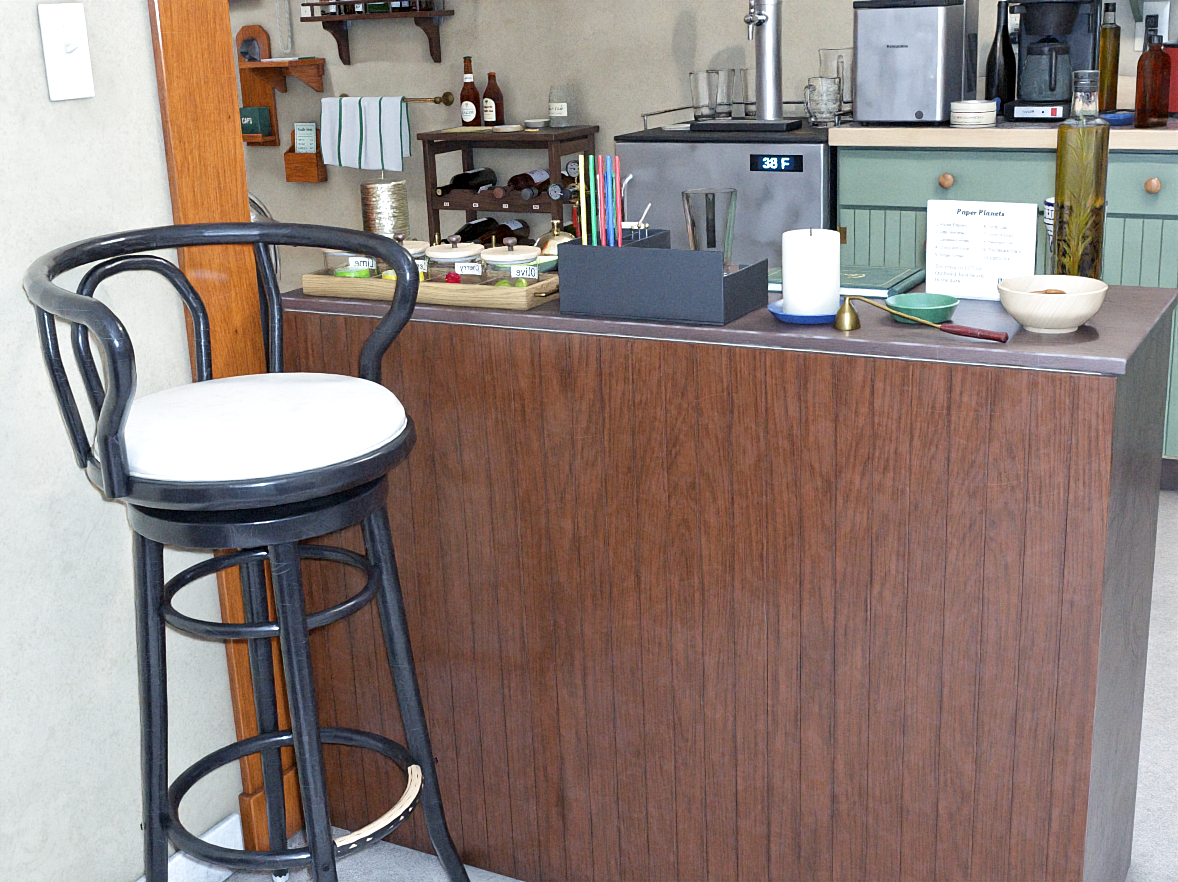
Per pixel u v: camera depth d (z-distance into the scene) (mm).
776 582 1834
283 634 1699
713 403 1809
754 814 1945
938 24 3651
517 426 1962
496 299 1963
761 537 1827
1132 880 2113
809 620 1825
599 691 2015
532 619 2038
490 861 2203
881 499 1734
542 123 4824
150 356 1990
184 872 2132
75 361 1876
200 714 2149
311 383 1837
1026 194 3626
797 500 1788
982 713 1745
